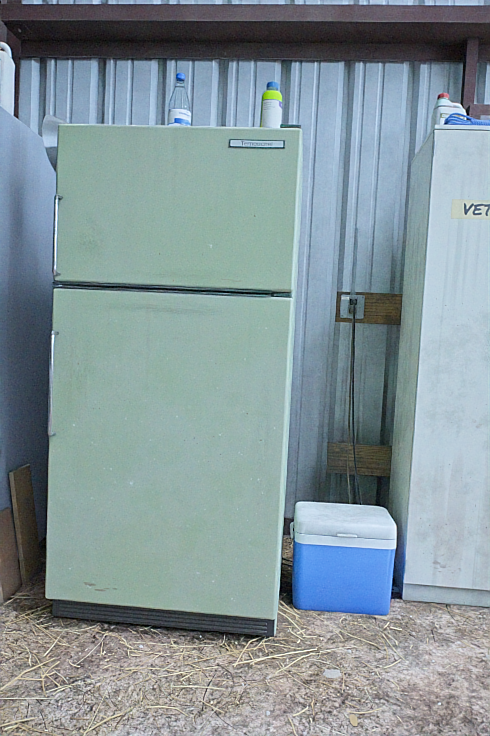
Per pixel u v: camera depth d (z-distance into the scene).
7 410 2.166
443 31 2.592
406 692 1.665
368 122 2.763
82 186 1.790
